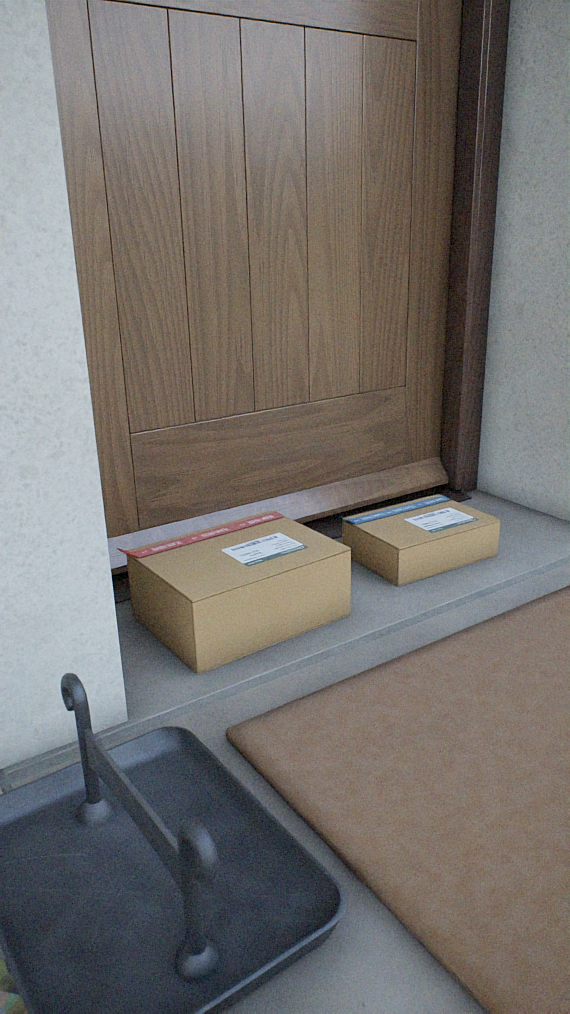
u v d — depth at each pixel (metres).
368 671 0.938
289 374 1.312
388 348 1.420
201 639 0.953
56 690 0.817
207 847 0.512
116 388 1.143
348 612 1.098
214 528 1.143
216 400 1.246
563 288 1.320
